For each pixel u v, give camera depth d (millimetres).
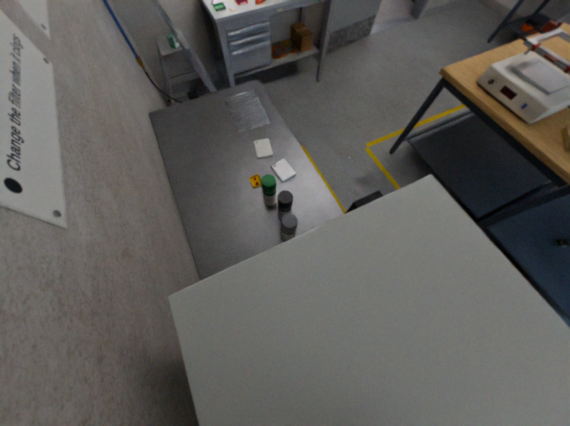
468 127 2191
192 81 2671
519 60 1350
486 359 329
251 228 1044
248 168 1182
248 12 1821
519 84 1264
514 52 1582
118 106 882
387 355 331
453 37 3162
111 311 388
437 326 346
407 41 3127
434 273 379
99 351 331
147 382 400
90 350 318
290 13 2514
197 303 360
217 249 1003
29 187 328
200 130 1291
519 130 1288
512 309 356
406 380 318
